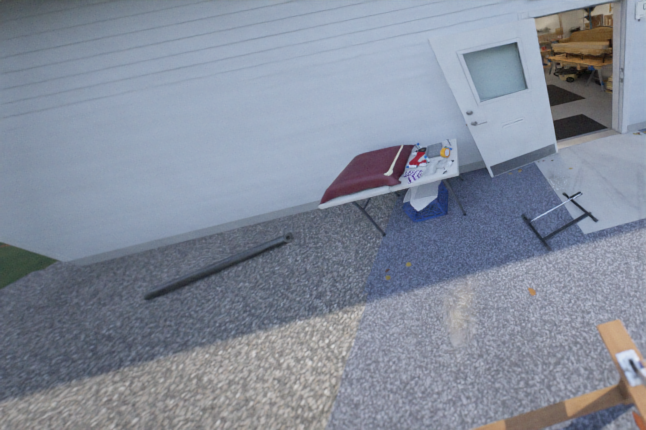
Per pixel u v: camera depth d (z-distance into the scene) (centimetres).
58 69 141.0
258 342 126.4
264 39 151.3
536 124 215.7
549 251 142.1
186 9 136.4
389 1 151.9
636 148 226.7
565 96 424.9
